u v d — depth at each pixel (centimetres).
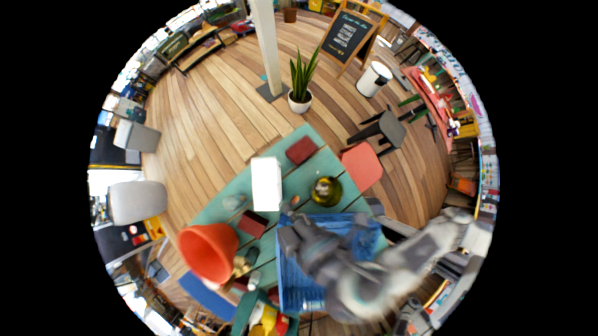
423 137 109.2
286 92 105.3
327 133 108.9
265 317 28.8
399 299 69.8
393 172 111.1
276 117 107.8
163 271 117.1
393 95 106.3
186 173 109.2
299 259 13.2
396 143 65.0
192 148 108.0
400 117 87.5
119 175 53.4
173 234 112.6
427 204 113.9
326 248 11.6
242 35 91.3
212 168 109.4
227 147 108.7
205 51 82.7
